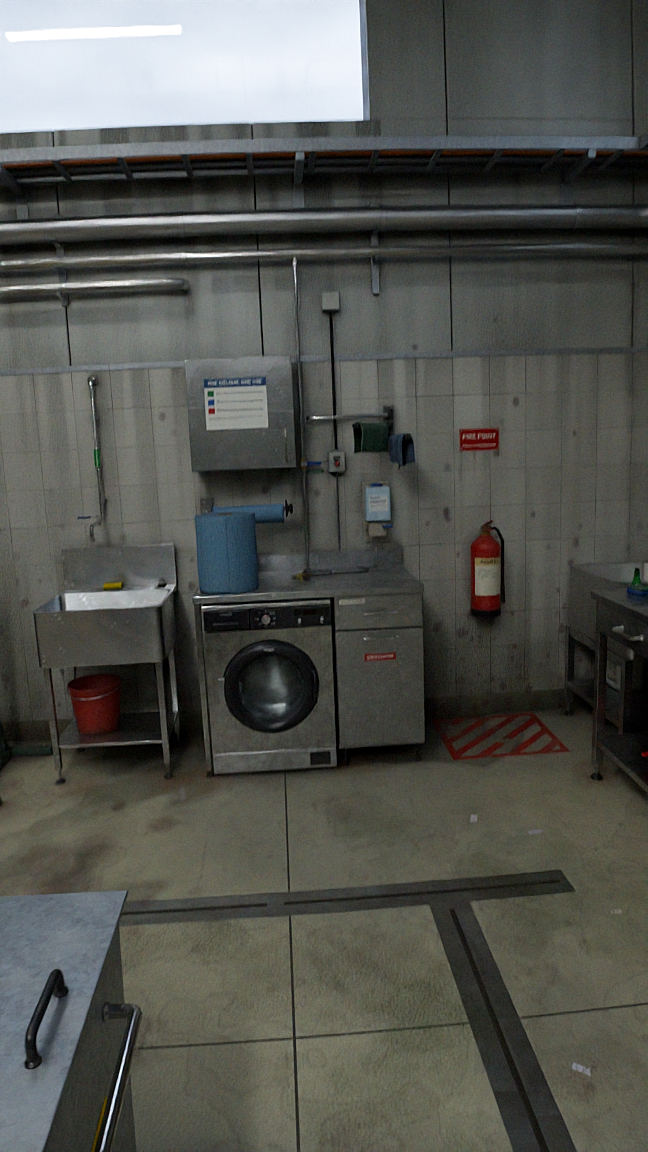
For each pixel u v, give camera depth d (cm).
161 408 377.4
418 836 288.2
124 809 320.4
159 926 238.2
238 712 339.8
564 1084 170.0
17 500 381.1
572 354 384.7
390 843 284.0
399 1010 197.3
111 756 378.7
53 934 125.7
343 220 352.5
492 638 409.1
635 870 256.7
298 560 393.4
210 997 205.1
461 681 412.3
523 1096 170.7
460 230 370.6
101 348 370.5
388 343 378.4
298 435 383.8
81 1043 107.8
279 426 353.2
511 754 360.1
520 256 374.5
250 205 362.8
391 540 396.3
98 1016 118.5
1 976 115.2
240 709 340.3
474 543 385.9
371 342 377.8
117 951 134.2
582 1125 158.6
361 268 371.2
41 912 132.1
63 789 342.0
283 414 352.3
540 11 354.1
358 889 254.7
